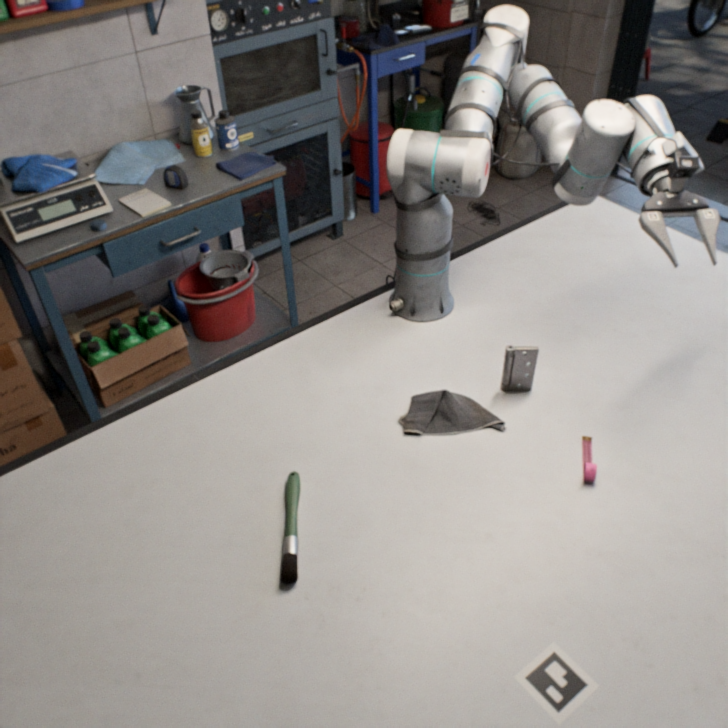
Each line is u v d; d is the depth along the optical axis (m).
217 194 2.155
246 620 1.054
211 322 2.545
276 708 0.951
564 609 1.052
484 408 1.376
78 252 1.969
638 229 1.906
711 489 1.217
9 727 0.937
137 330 2.476
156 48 2.311
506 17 1.511
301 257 3.428
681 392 1.408
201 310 2.502
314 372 1.487
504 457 1.289
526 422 1.356
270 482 1.260
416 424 1.343
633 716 0.928
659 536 1.147
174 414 1.401
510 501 1.212
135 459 1.311
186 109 2.381
